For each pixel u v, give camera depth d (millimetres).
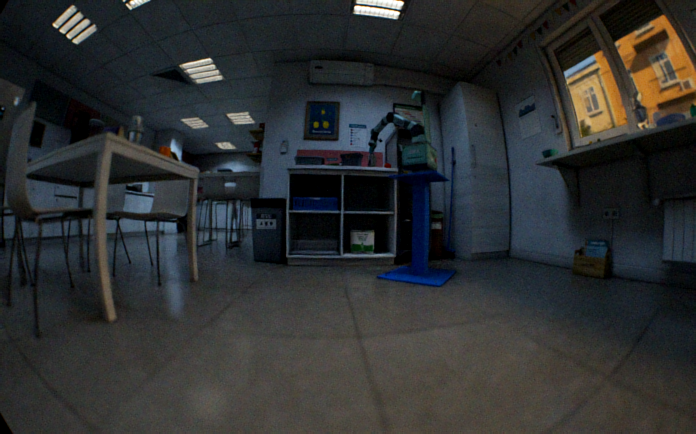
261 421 313
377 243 2598
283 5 1577
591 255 1102
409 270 1783
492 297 1044
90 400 136
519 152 2032
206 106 3452
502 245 2183
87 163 671
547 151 1296
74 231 1564
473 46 2046
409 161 1601
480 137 2185
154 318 626
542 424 217
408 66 2678
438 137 2760
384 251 2302
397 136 2137
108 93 1994
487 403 341
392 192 2142
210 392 360
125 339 421
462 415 325
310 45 2270
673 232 383
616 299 588
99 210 483
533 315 736
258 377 465
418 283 1415
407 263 2151
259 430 287
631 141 584
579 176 1281
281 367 528
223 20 1598
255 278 1459
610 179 966
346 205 2568
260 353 584
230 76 2693
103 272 483
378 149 2656
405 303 1079
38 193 866
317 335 744
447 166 2653
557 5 951
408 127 1749
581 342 429
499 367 465
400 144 2622
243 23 1723
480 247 2143
